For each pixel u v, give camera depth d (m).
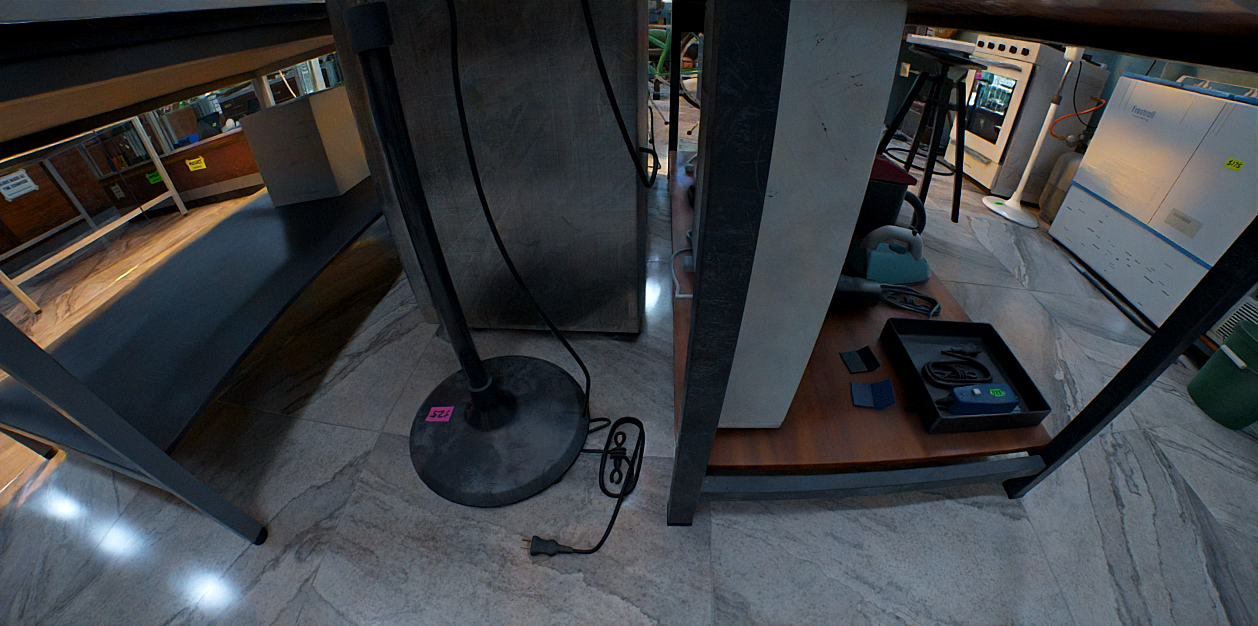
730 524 0.559
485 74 0.496
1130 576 0.380
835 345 0.665
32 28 0.148
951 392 0.536
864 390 0.581
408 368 0.797
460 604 0.459
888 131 1.310
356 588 0.455
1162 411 0.623
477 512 0.568
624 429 0.692
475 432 0.630
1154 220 0.847
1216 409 0.568
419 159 0.585
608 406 0.730
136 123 1.376
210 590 0.399
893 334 0.632
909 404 0.544
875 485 0.479
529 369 0.755
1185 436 0.557
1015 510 0.516
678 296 0.690
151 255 1.411
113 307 0.629
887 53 0.218
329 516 0.535
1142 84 0.796
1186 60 0.221
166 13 0.259
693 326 0.305
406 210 0.398
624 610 0.466
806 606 0.457
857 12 0.203
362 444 0.648
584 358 0.822
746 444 0.523
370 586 0.461
